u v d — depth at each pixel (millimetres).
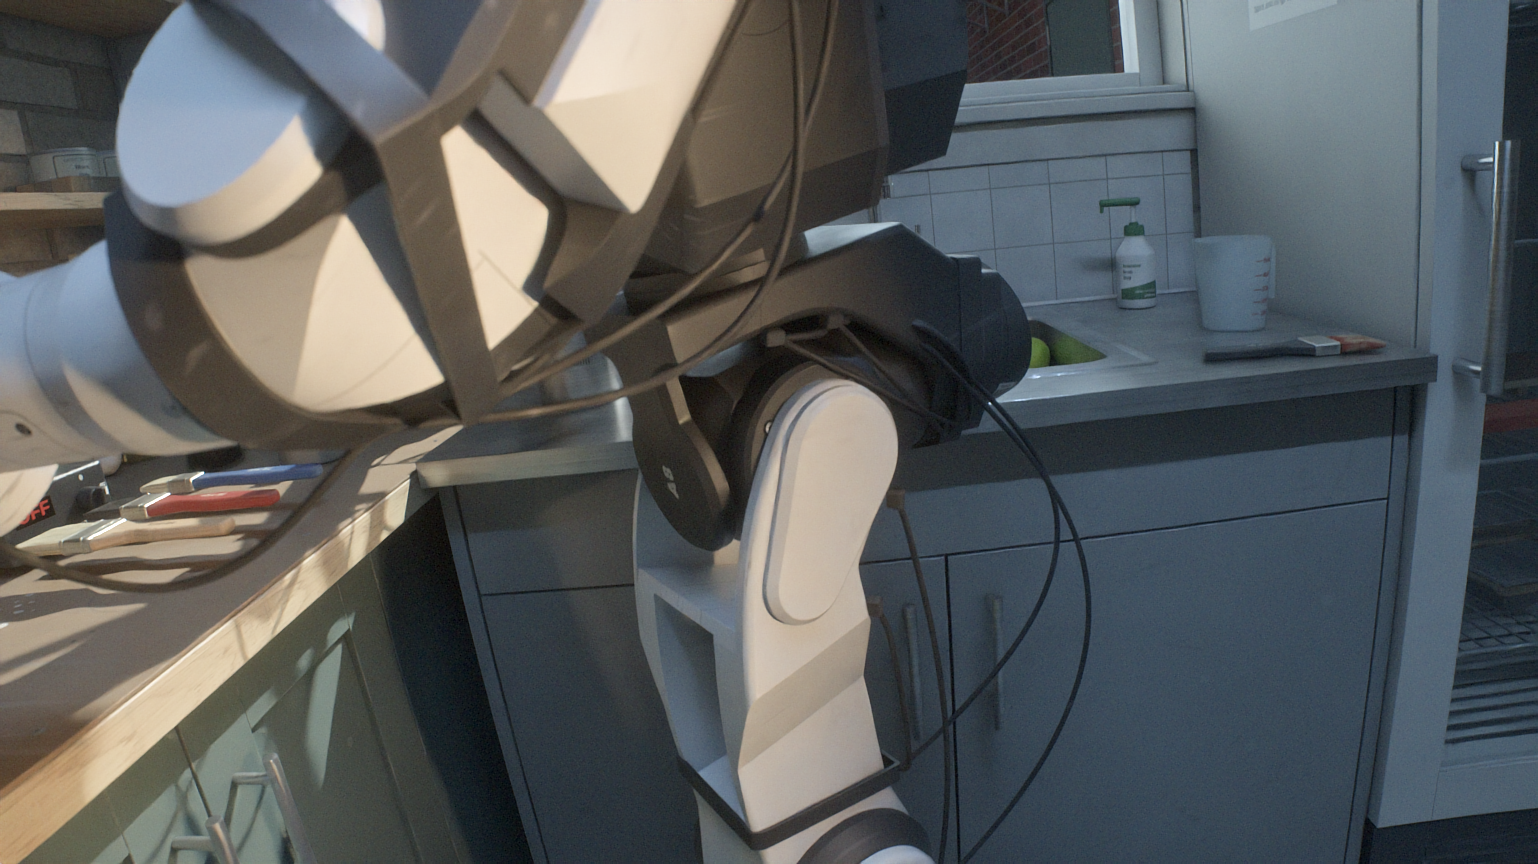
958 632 965
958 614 959
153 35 1218
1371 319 950
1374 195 913
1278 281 1157
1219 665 967
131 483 999
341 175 175
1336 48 940
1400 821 997
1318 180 1022
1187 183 1386
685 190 413
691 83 235
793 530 486
